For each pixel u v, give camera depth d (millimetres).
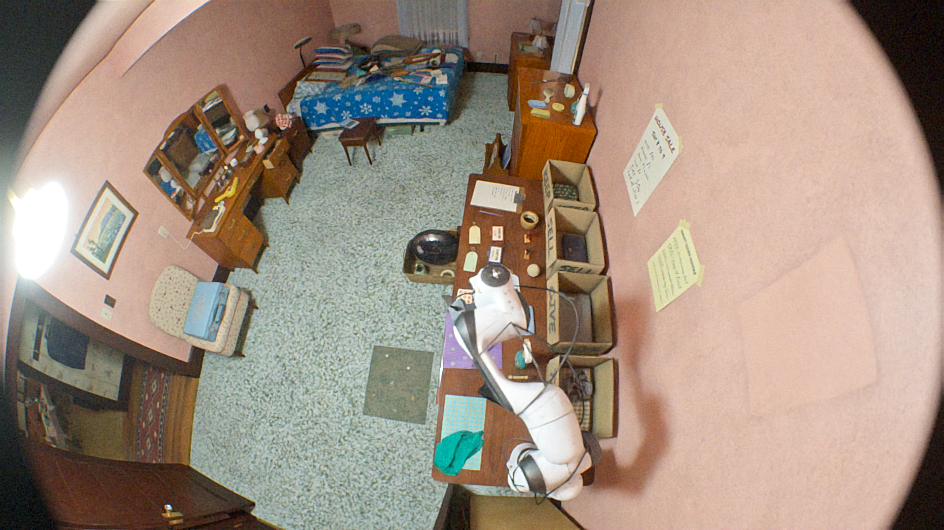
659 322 923
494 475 1182
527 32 3171
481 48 3519
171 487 1034
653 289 980
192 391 1899
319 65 2961
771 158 386
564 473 592
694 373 688
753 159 449
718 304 620
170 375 1927
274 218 2687
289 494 1657
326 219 2659
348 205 2733
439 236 2239
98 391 1220
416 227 2616
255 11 1470
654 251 987
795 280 355
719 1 322
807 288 320
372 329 2231
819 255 285
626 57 1041
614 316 1317
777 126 338
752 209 482
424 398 2019
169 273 1531
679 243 819
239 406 1908
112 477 554
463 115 3348
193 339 1690
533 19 2788
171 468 1303
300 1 2008
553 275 1378
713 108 556
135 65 554
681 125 740
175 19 414
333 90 2683
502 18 2995
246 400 1932
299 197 2794
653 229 995
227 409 1881
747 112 424
